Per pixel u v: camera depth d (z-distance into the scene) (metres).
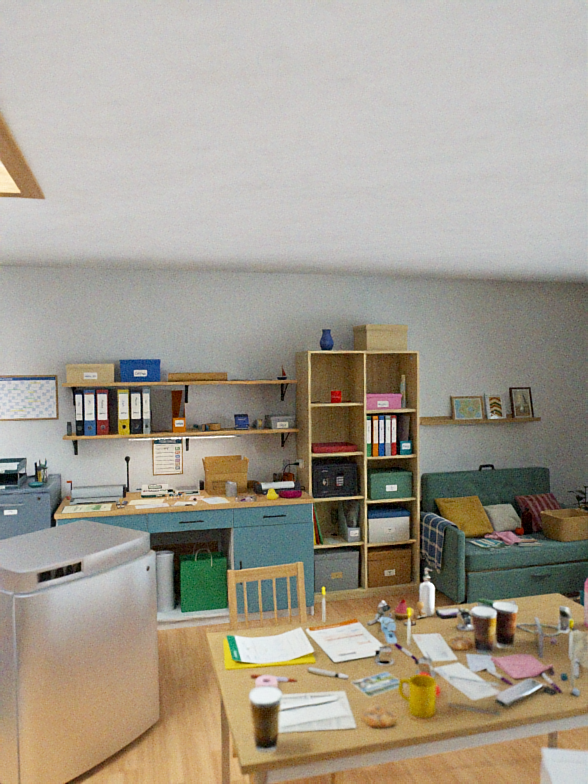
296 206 2.940
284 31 1.420
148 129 1.987
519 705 1.862
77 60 1.539
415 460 4.874
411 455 4.849
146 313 4.681
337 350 5.063
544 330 5.536
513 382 5.475
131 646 2.861
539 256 4.283
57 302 4.522
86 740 2.647
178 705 3.254
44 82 1.653
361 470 4.800
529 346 5.503
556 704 1.863
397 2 1.310
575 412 5.645
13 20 1.357
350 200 2.845
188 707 3.234
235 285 4.840
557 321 5.566
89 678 2.657
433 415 5.294
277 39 1.455
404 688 1.974
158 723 3.085
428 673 2.053
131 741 2.865
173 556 4.722
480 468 5.266
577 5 1.321
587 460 5.695
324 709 1.836
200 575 4.319
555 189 2.690
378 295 5.135
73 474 4.589
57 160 2.263
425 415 5.276
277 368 4.944
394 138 2.088
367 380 5.106
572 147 2.179
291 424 4.721
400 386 4.977
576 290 5.605
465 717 1.802
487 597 4.486
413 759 2.775
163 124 1.949
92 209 2.948
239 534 4.287
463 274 5.065
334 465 4.714
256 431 4.612
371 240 3.720
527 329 5.493
